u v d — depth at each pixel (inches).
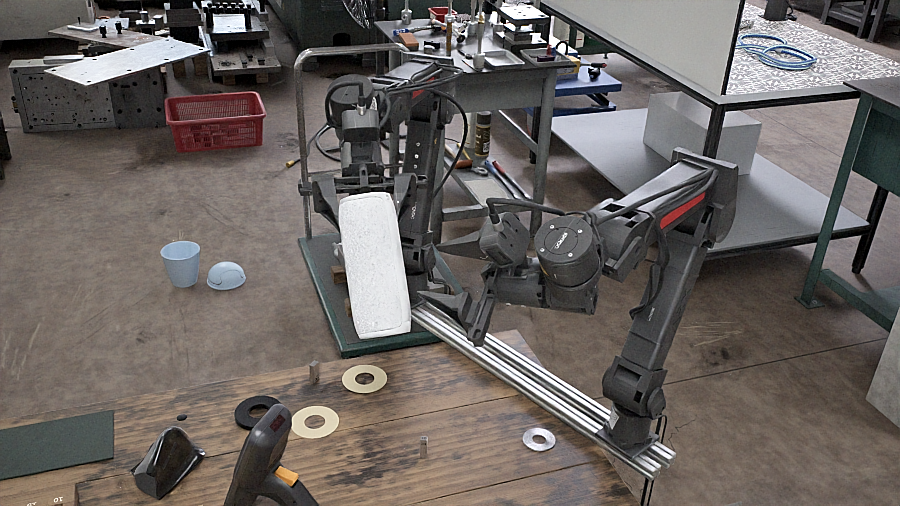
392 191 44.87
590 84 172.87
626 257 36.42
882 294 116.06
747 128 138.50
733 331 118.34
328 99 43.49
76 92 169.22
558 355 112.01
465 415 52.55
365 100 43.66
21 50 216.76
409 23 141.67
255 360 108.72
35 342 110.34
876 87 108.55
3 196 145.90
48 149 163.73
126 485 46.52
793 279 131.27
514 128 143.17
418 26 140.57
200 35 210.23
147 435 49.99
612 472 48.73
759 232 125.16
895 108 105.16
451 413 52.67
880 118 109.96
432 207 131.86
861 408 104.78
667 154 147.12
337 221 42.13
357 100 43.48
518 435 51.15
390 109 45.77
